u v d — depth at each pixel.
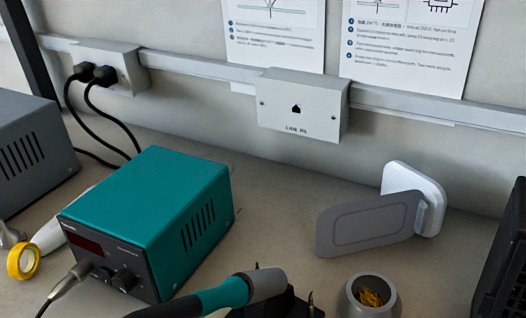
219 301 0.301
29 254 0.483
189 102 0.675
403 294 0.439
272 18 0.524
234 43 0.571
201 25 0.583
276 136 0.628
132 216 0.415
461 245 0.494
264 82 0.528
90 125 0.773
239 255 0.493
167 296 0.430
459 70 0.454
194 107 0.675
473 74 0.451
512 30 0.412
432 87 0.477
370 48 0.486
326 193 0.583
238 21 0.549
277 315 0.386
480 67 0.444
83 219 0.414
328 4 0.484
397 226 0.485
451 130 0.496
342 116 0.519
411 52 0.467
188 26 0.594
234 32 0.561
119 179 0.468
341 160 0.596
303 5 0.496
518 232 0.283
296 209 0.557
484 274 0.377
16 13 0.704
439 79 0.469
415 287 0.446
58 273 0.480
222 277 0.467
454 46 0.443
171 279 0.430
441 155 0.520
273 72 0.544
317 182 0.605
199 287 0.456
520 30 0.409
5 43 0.823
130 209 0.424
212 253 0.497
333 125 0.515
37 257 0.487
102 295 0.452
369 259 0.481
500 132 0.471
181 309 0.270
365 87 0.505
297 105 0.541
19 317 0.433
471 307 0.409
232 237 0.518
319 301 0.436
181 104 0.686
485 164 0.499
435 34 0.445
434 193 0.460
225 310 0.431
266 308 0.360
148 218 0.412
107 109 0.785
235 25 0.555
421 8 0.438
